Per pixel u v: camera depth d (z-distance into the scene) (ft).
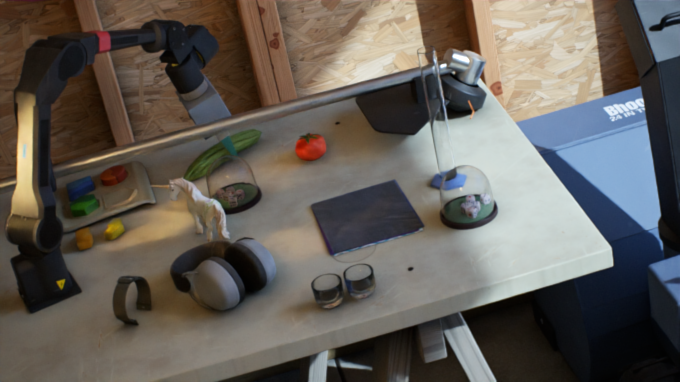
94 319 6.994
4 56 9.040
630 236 8.956
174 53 7.756
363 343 10.411
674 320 7.061
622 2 8.017
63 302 7.201
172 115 9.521
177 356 6.561
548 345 10.043
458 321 6.884
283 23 9.388
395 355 6.895
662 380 7.833
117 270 7.388
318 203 7.582
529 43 9.873
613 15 9.915
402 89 8.326
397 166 7.811
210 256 7.234
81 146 9.473
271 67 9.208
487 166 7.612
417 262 6.890
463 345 6.961
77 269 7.481
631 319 8.991
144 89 9.384
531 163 7.547
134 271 7.345
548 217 7.021
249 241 6.869
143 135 9.541
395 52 9.675
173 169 8.325
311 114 8.625
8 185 7.701
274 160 8.169
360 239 7.159
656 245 8.979
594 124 9.295
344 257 7.064
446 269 6.783
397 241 7.102
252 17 9.008
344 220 7.365
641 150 9.125
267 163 8.153
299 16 9.390
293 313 6.701
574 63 10.030
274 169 8.068
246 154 8.311
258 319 6.712
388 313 6.549
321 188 7.755
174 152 8.530
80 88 9.273
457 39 9.733
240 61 9.448
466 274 6.709
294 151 8.222
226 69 9.452
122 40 7.397
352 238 7.183
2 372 6.715
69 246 7.729
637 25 7.876
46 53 6.970
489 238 6.956
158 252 7.475
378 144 8.093
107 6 9.047
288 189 7.820
